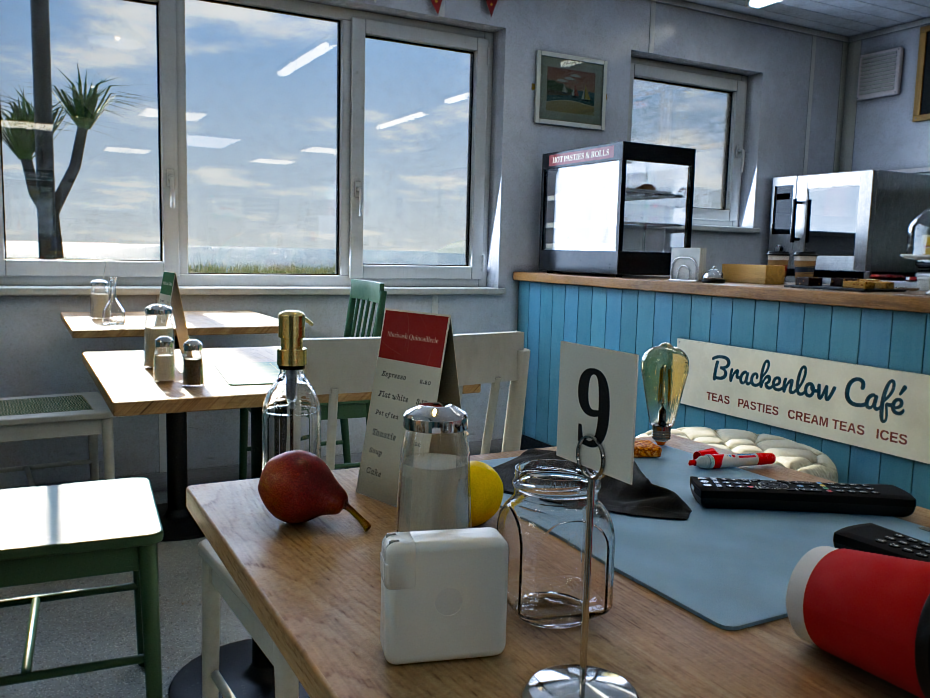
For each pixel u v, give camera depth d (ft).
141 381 5.208
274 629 1.968
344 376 3.779
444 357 2.785
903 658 1.565
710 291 9.591
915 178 14.420
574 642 1.853
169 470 9.783
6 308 10.060
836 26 15.701
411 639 1.720
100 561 5.119
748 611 2.015
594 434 1.545
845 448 8.217
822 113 16.329
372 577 2.191
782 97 15.769
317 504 2.529
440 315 2.745
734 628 1.932
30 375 10.265
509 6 12.812
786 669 1.755
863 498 2.775
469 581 1.735
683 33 14.473
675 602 2.070
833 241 15.647
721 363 9.573
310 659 1.748
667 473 3.279
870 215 13.974
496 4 12.703
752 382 9.178
